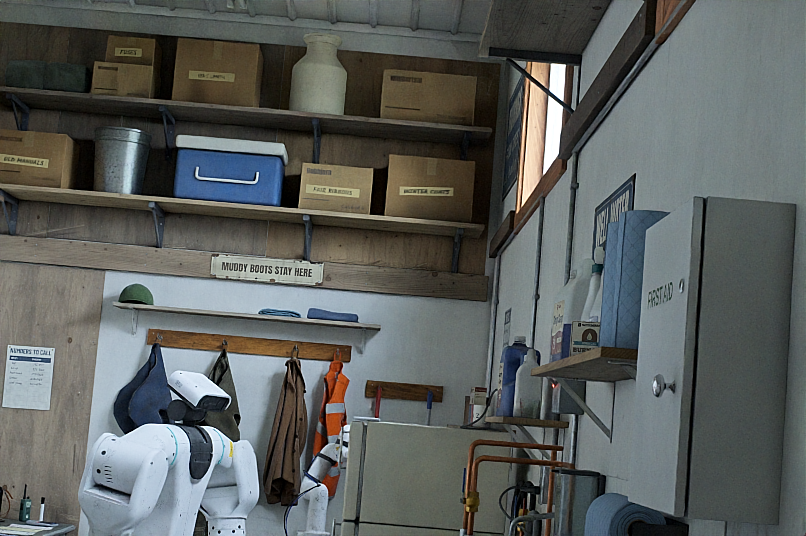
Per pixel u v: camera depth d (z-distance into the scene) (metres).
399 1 7.313
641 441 2.218
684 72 2.870
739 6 2.432
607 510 2.568
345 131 7.628
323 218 7.386
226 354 7.484
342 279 7.606
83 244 7.595
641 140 3.318
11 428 7.510
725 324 1.965
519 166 6.388
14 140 7.323
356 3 7.412
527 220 5.957
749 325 1.966
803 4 2.032
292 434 7.385
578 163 4.451
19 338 7.562
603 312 2.677
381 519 5.054
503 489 5.075
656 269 2.217
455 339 7.622
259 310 7.616
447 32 7.791
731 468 1.944
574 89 4.719
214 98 7.390
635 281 2.504
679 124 2.878
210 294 7.619
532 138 6.363
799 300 1.932
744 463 1.945
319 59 7.418
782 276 1.974
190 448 2.961
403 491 5.066
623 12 3.767
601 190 3.900
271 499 7.447
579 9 4.096
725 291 1.970
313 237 7.656
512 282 6.466
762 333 1.965
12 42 7.735
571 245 4.391
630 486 2.278
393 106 7.375
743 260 1.975
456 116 7.377
